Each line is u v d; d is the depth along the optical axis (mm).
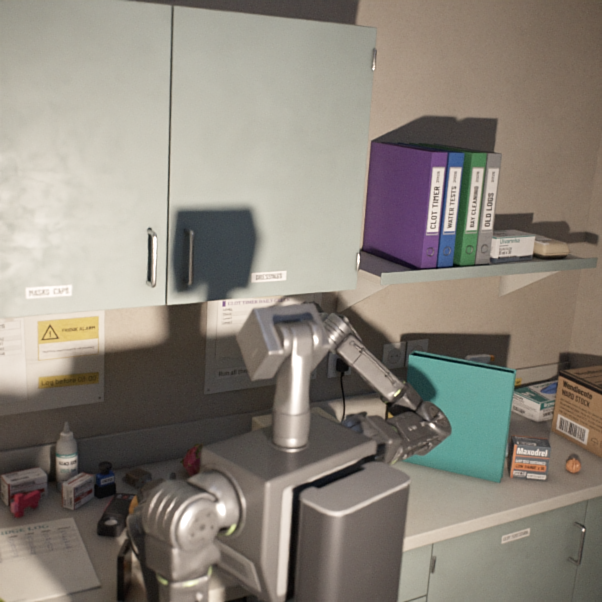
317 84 1909
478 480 2329
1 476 2046
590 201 2959
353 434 1505
